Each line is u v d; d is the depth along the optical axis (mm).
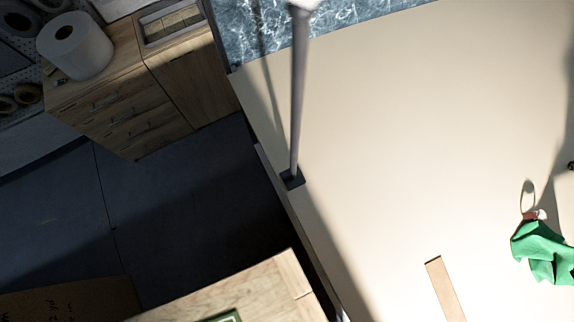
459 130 831
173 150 1745
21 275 1474
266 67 913
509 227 724
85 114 1093
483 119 845
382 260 708
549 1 1052
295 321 455
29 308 795
